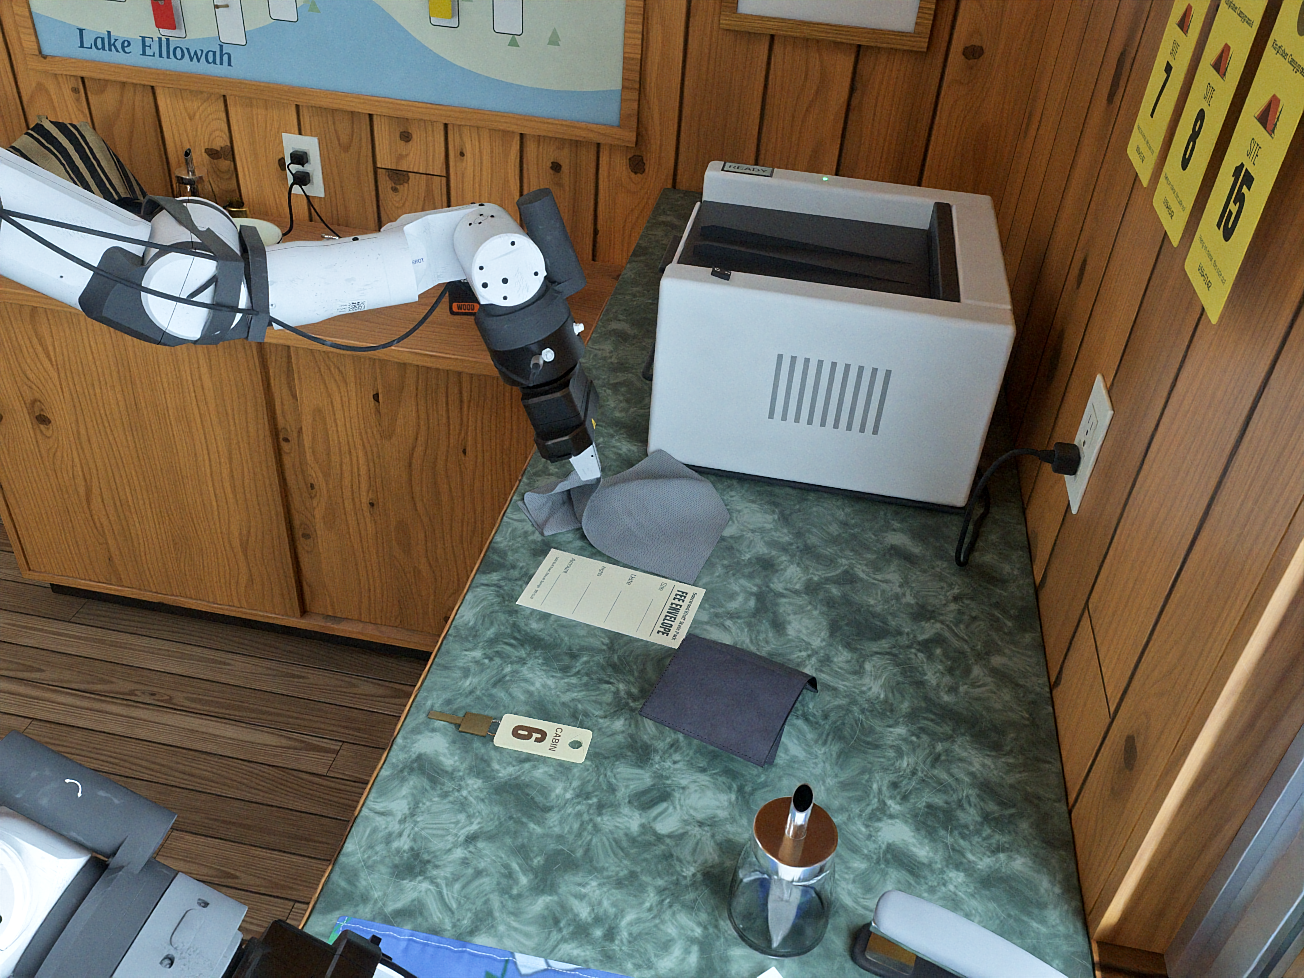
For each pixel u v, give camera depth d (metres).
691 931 0.801
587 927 0.798
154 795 1.959
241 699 2.151
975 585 1.136
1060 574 1.060
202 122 2.063
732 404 1.198
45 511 2.164
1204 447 0.751
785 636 1.056
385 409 1.900
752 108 1.868
